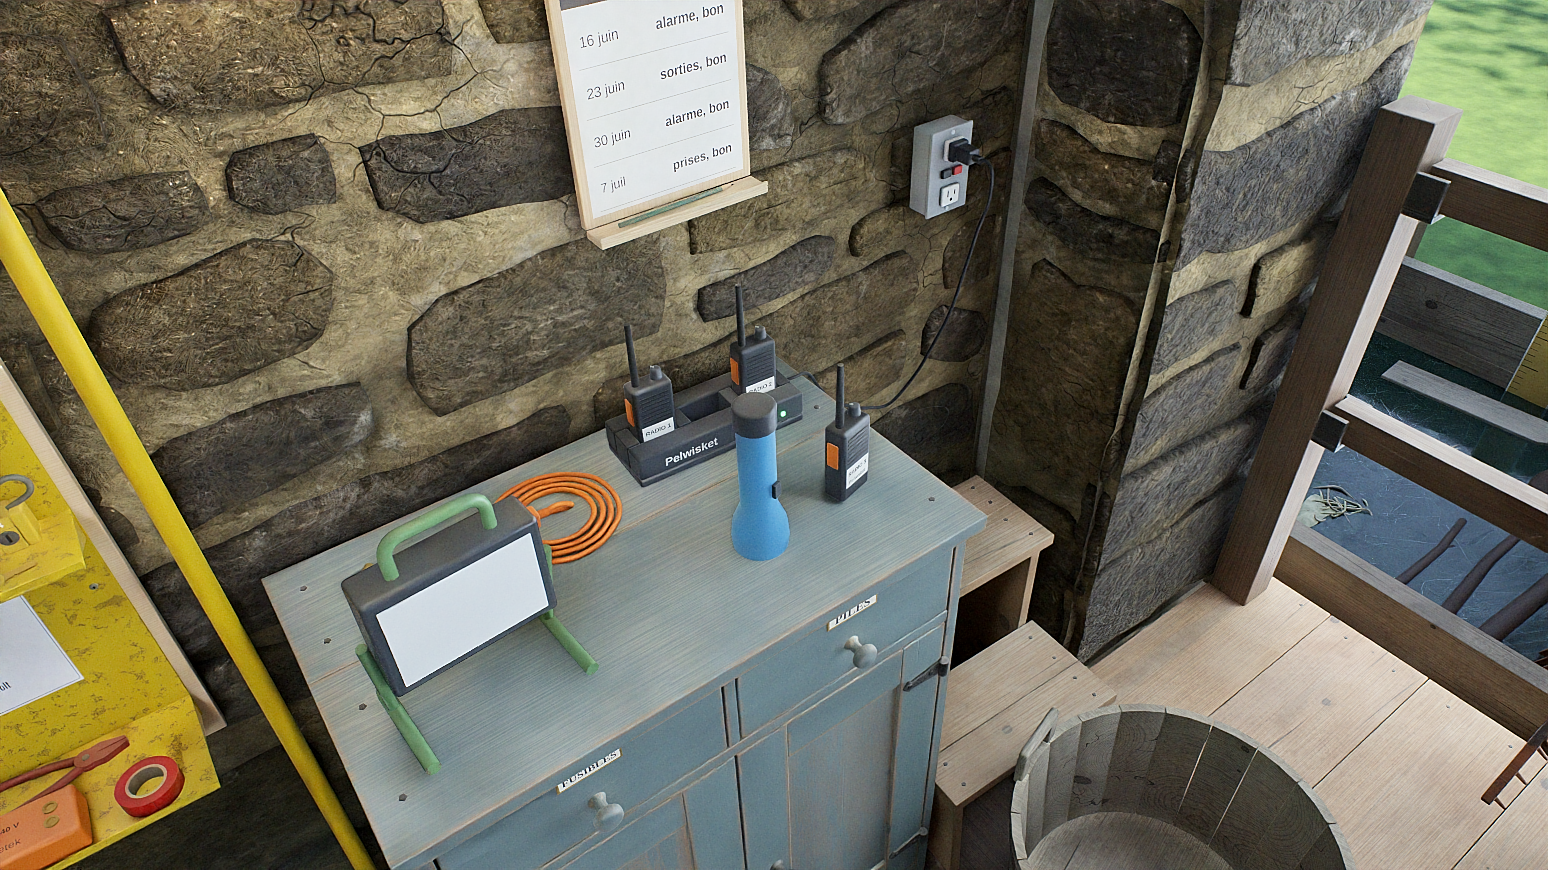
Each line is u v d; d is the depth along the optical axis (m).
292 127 0.983
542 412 1.335
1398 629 2.163
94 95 0.879
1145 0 1.348
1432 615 2.107
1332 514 2.692
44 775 1.110
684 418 1.326
